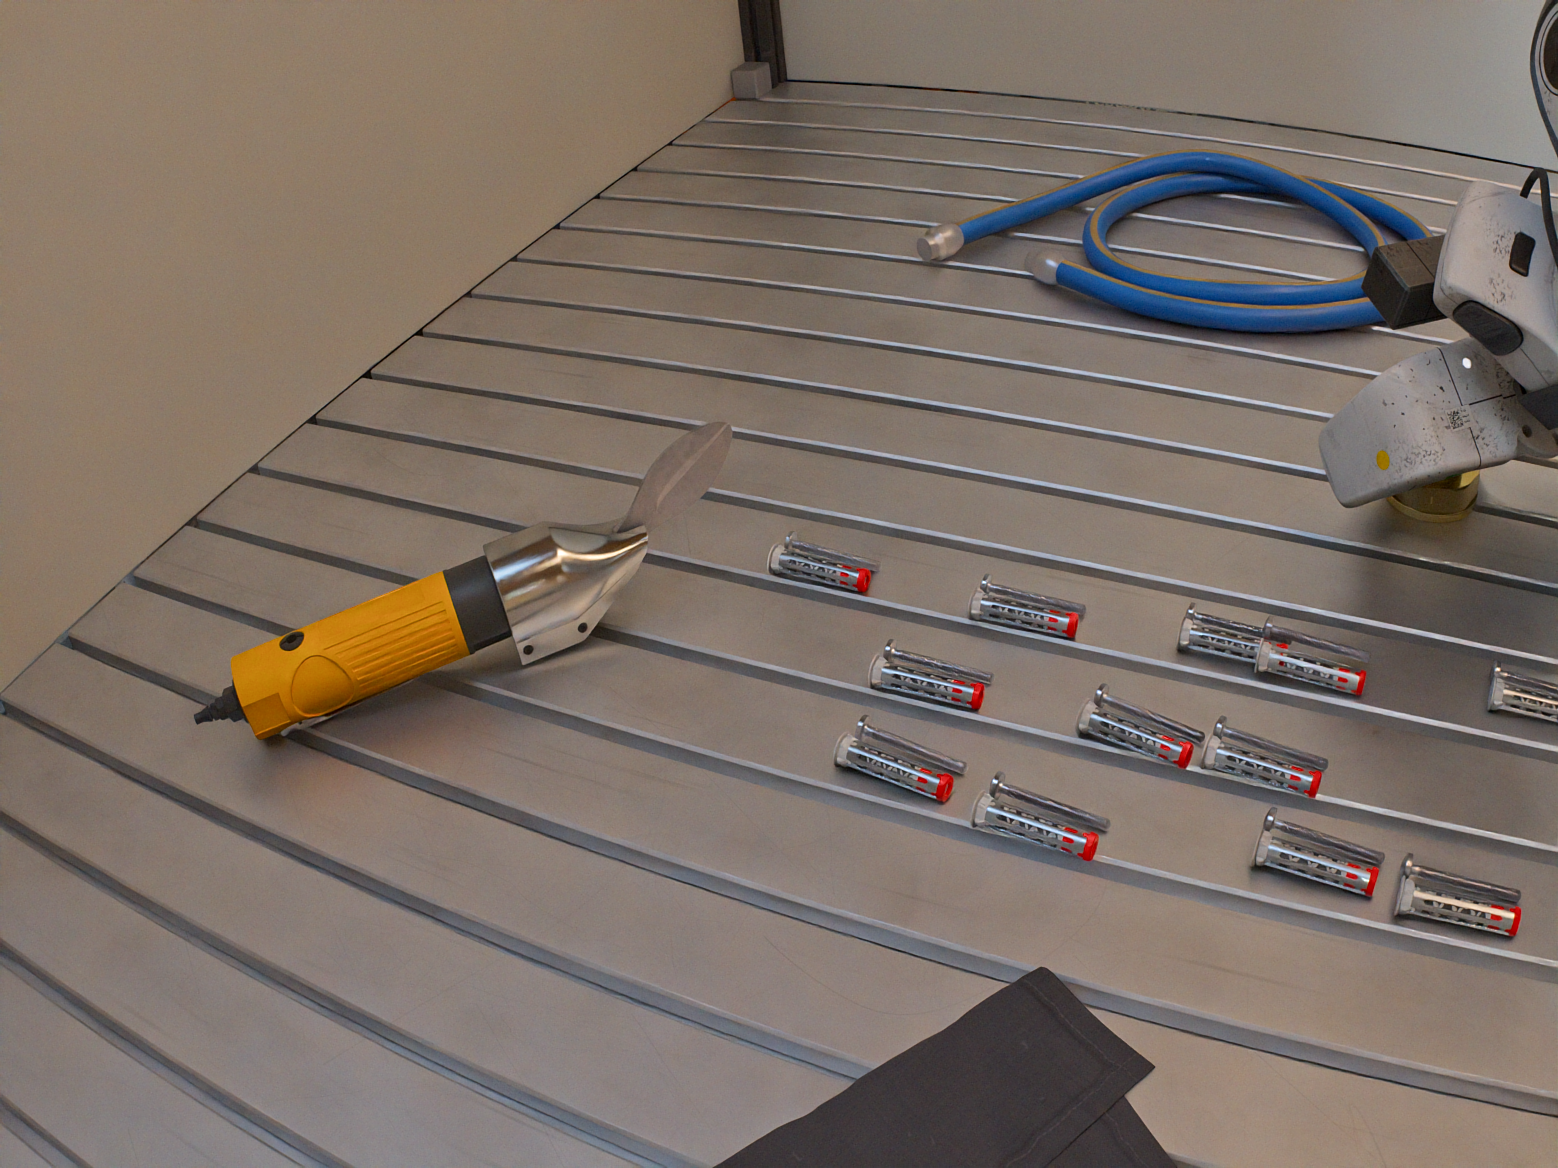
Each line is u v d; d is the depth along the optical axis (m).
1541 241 0.564
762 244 1.064
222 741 0.670
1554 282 0.552
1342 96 1.140
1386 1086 0.458
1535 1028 0.464
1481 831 0.544
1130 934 0.530
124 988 0.546
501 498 0.818
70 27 0.678
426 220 0.995
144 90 0.739
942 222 1.059
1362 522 0.717
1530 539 0.691
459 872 0.590
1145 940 0.527
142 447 0.795
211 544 0.816
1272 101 1.173
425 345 0.990
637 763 0.633
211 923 0.574
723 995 0.528
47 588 0.743
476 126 1.023
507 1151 0.478
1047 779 0.600
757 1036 0.519
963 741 0.624
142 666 0.729
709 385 0.895
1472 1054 0.461
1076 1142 0.460
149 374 0.790
